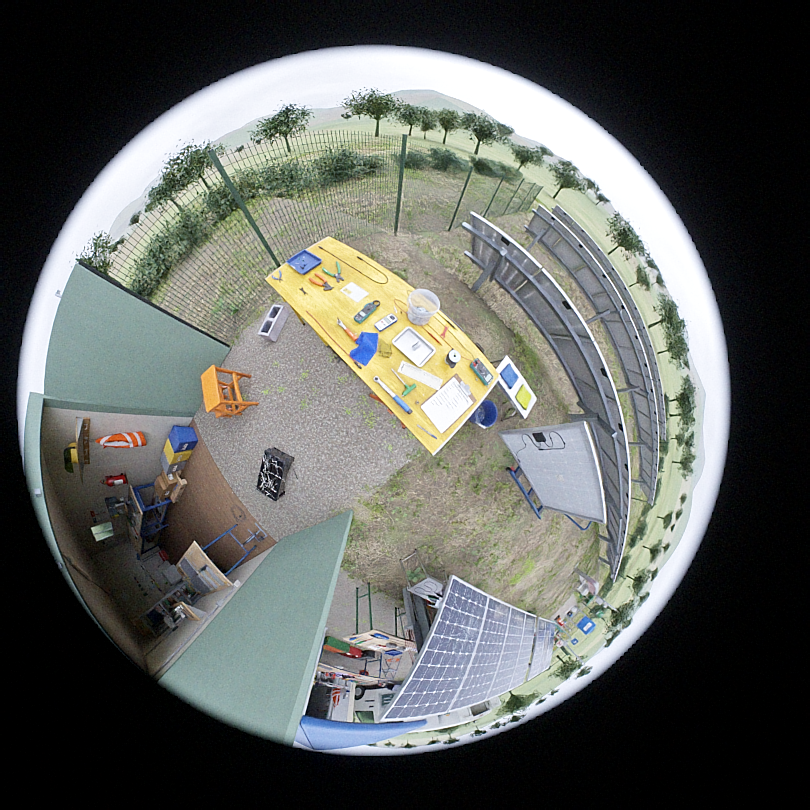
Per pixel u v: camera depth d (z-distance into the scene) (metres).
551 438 0.983
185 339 1.193
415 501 1.744
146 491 1.305
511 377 1.373
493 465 1.756
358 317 1.069
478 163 3.497
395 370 1.066
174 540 1.584
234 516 1.721
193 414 1.848
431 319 1.100
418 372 1.063
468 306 1.994
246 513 1.738
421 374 1.061
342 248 1.186
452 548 1.674
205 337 1.453
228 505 1.744
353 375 1.902
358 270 1.145
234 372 1.622
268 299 2.043
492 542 1.637
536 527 1.640
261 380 1.918
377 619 1.500
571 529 1.544
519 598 1.397
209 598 0.690
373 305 1.077
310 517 1.748
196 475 1.784
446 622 0.684
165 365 1.074
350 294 1.125
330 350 1.940
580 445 0.724
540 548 1.571
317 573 0.799
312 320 1.108
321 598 0.548
